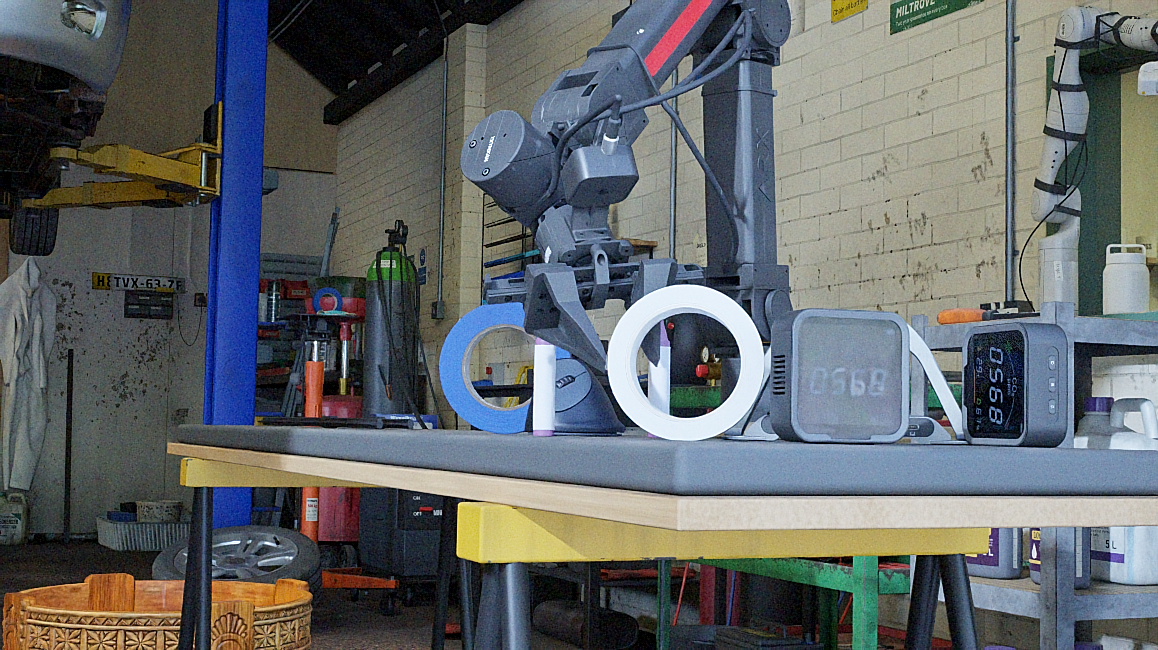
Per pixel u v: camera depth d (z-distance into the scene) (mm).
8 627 3682
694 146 1261
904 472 911
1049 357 1033
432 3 8143
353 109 9597
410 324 7020
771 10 1362
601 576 4886
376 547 6533
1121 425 2534
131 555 8349
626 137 1203
